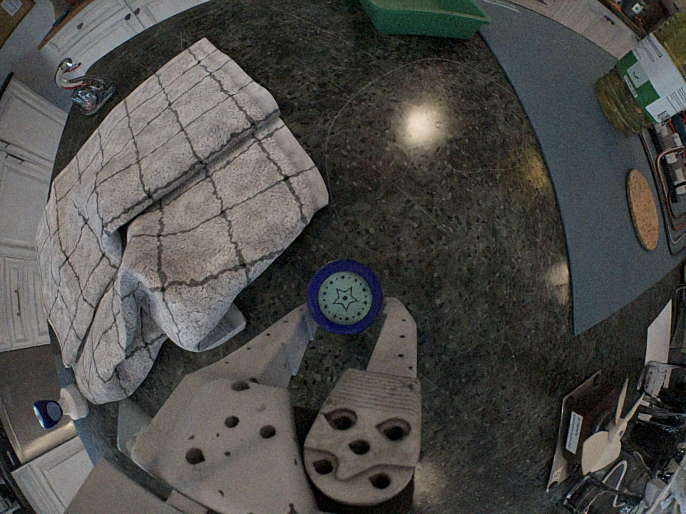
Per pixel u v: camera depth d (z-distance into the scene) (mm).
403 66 160
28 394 493
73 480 502
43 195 807
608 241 149
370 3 130
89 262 133
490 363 145
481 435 141
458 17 129
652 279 147
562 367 144
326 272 90
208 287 101
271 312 146
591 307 144
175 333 102
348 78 158
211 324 104
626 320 146
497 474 137
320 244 149
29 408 460
